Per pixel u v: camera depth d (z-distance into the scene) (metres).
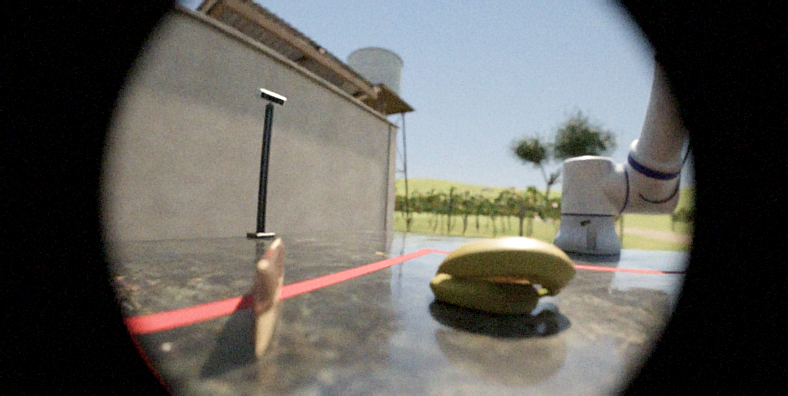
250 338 0.186
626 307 0.266
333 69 2.543
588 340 0.196
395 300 0.294
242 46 1.539
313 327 0.215
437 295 0.296
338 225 2.392
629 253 0.697
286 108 1.871
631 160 0.658
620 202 0.687
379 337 0.205
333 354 0.176
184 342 0.164
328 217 2.279
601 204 0.697
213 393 0.119
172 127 1.231
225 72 1.461
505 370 0.161
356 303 0.279
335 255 0.551
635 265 0.513
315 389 0.136
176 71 1.217
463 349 0.190
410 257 0.565
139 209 1.106
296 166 1.970
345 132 2.451
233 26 1.957
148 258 0.385
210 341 0.172
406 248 0.696
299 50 2.199
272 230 1.799
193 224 1.344
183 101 1.268
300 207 2.011
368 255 0.569
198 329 0.187
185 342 0.164
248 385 0.132
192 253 0.465
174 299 0.238
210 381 0.129
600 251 0.673
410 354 0.181
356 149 2.600
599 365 0.157
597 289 0.345
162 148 1.194
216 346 0.167
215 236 1.454
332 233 0.999
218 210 1.469
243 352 0.165
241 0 1.712
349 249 0.638
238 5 1.645
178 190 1.273
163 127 1.191
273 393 0.129
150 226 1.153
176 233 1.266
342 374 0.153
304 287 0.323
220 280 0.321
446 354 0.182
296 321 0.224
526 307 0.254
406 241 0.849
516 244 0.252
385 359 0.173
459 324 0.235
